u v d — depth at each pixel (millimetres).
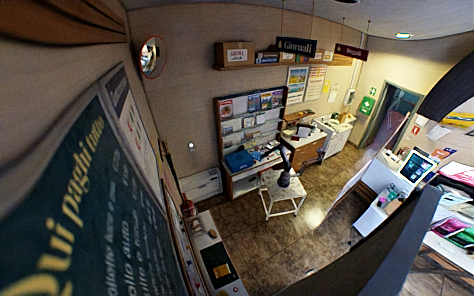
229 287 1217
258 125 2750
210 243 1558
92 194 231
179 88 1901
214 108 2280
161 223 669
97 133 320
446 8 925
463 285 1536
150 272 331
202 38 1680
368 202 2650
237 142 2748
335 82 3180
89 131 281
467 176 1429
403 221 336
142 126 994
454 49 1797
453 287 1527
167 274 445
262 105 2557
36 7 154
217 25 1659
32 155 114
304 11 1829
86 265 142
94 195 237
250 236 2477
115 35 619
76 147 219
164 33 1480
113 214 283
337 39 2513
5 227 87
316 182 3305
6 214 89
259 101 2516
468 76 1399
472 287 1494
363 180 2672
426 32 1545
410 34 1676
